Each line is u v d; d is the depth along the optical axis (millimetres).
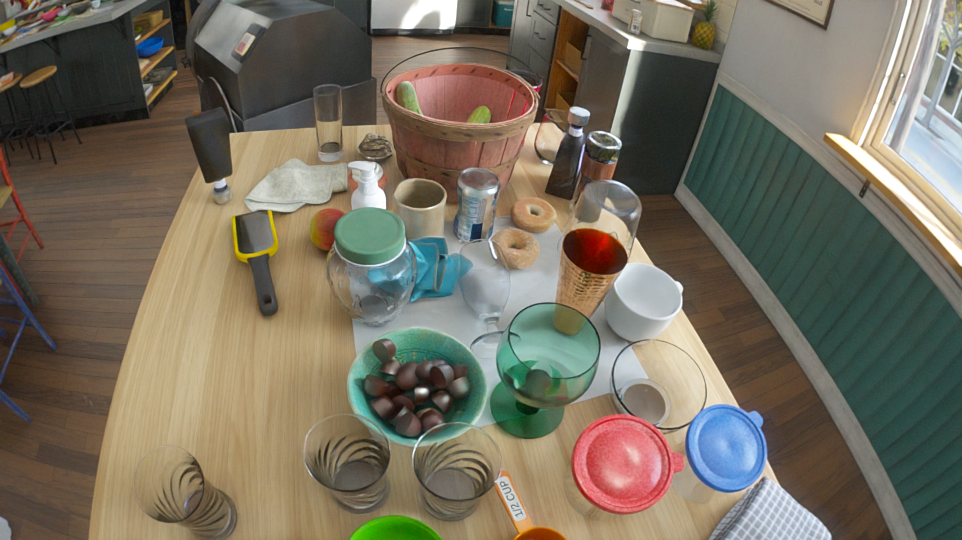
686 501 415
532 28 3148
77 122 2595
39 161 2224
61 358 1190
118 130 2636
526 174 964
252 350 545
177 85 3312
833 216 1421
